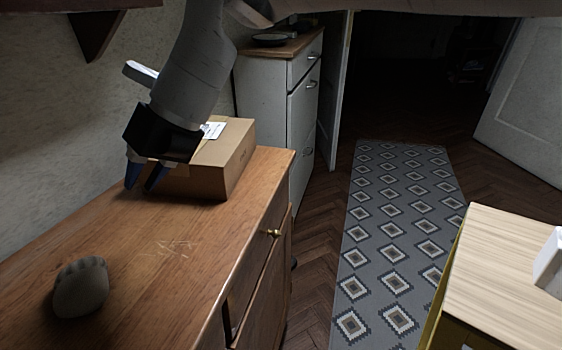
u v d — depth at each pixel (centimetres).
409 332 126.0
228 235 56.2
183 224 59.0
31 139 56.3
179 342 40.6
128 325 42.8
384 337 123.9
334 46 203.8
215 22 34.1
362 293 139.4
